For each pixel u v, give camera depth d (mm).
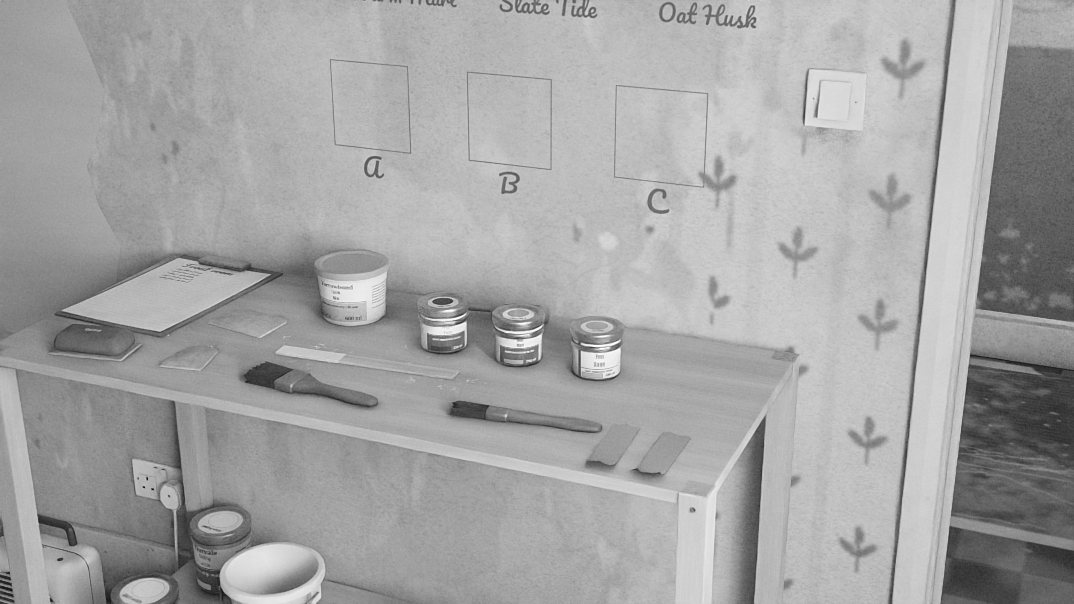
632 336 2242
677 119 2154
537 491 2498
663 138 2173
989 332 4225
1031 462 3616
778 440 2197
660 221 2223
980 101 1955
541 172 2279
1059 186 4017
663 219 2220
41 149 2693
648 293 2275
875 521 2250
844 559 2296
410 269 2446
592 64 2179
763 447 2286
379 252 2460
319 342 2222
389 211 2423
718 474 1808
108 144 2623
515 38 2217
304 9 2354
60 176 2697
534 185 2292
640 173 2209
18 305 2860
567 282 2329
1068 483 3512
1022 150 4024
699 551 1779
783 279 2173
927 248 2065
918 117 2006
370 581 2731
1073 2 3840
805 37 2032
